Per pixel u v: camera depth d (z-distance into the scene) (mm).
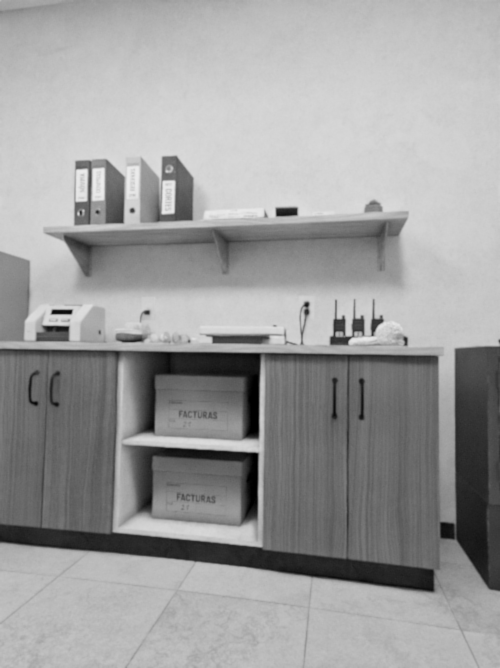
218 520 1789
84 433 1769
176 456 1849
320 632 1306
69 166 2453
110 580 1578
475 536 1711
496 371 1566
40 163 2489
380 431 1546
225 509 1785
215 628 1315
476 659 1216
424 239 2069
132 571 1643
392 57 2131
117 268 2374
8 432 1836
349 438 1565
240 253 2242
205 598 1470
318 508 1577
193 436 1823
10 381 1844
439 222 2059
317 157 2183
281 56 2239
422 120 2092
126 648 1225
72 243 2248
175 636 1277
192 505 1813
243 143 2261
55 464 1789
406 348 1520
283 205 2207
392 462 1534
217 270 2263
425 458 1514
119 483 1753
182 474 1825
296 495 1594
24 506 1808
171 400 1848
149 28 2388
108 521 1734
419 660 1203
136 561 1720
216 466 1794
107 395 1756
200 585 1550
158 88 2365
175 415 1842
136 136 2380
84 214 2118
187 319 2285
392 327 1583
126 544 1779
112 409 1749
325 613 1400
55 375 1780
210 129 2299
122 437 1771
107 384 1758
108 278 2382
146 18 2393
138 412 1912
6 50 2557
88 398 1772
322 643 1258
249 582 1575
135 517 1856
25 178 2505
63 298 2430
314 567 1631
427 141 2084
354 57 2166
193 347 1672
